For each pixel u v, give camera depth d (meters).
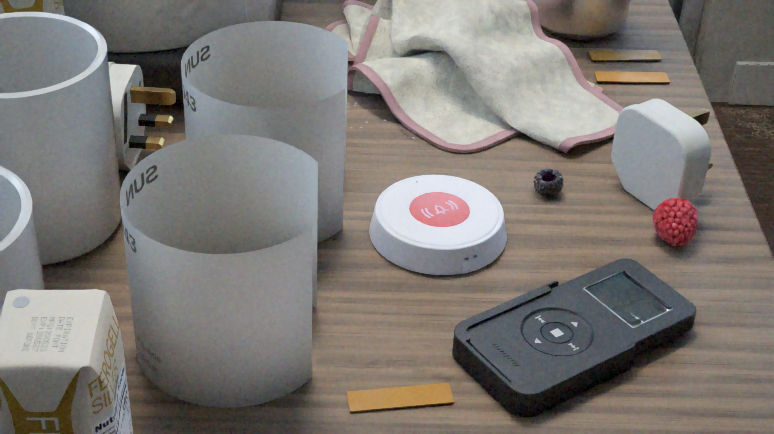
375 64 0.727
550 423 0.526
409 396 0.534
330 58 0.639
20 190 0.483
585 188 0.670
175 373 0.522
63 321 0.408
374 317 0.578
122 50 0.699
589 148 0.703
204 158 0.553
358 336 0.567
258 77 0.656
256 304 0.497
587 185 0.673
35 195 0.572
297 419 0.523
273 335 0.511
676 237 0.620
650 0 0.861
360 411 0.527
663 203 0.627
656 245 0.631
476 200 0.631
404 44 0.734
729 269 0.617
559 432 0.522
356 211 0.646
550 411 0.532
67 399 0.395
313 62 0.647
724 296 0.599
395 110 0.716
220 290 0.489
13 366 0.390
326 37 0.634
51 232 0.586
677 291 0.601
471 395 0.538
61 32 0.605
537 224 0.642
